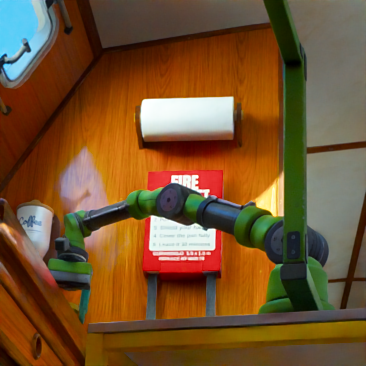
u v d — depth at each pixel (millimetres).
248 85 2361
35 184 2358
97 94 2419
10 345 1294
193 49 2421
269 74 2363
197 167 2307
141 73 2420
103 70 2440
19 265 1356
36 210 2216
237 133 2270
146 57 2434
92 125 2390
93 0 2274
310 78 2661
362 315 1225
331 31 2456
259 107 2336
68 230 1993
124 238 2273
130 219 2287
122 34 2410
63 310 1622
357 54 2560
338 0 2336
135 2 2294
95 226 1965
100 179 2336
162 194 1792
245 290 2183
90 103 2413
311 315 1248
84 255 1978
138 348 1325
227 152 2308
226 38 2417
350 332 1225
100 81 2430
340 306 4554
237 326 1283
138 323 1329
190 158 2318
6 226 1270
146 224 2221
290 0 2328
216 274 2189
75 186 2340
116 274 2245
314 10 2370
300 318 1252
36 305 1512
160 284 2219
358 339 1228
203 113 2215
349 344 1333
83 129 2390
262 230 1591
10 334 1318
